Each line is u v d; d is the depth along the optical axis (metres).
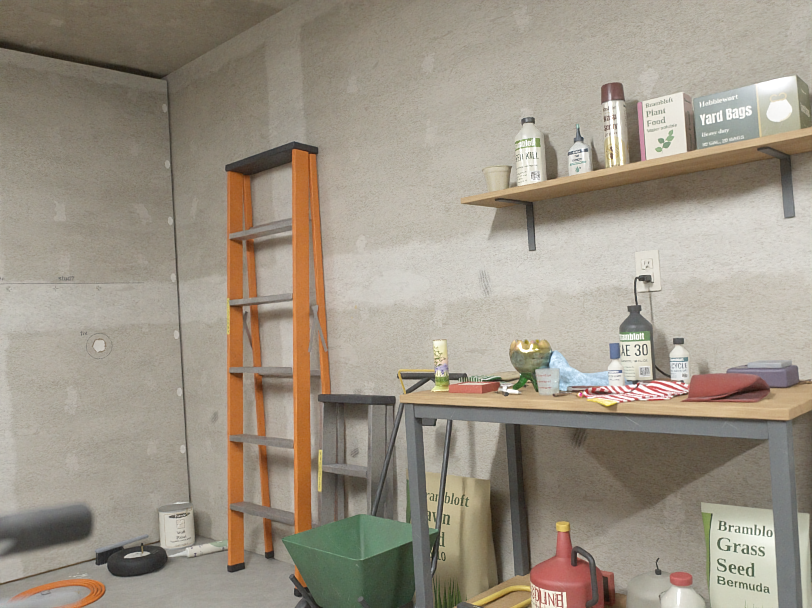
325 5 2.981
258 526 3.413
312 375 3.057
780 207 1.805
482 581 2.352
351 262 2.912
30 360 3.296
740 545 1.709
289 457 3.230
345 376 2.956
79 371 3.452
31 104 3.361
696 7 1.934
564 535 1.937
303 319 2.929
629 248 2.089
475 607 2.003
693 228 1.959
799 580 1.343
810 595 1.639
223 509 3.619
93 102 3.575
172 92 3.858
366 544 2.394
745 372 1.673
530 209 2.311
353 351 2.918
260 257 3.341
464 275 2.514
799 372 1.784
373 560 2.007
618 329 2.120
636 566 2.098
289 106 3.163
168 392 3.775
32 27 3.178
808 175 1.758
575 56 2.192
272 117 3.250
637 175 1.947
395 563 2.084
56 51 3.466
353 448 2.934
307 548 2.119
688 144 1.856
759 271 1.844
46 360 3.347
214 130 3.582
